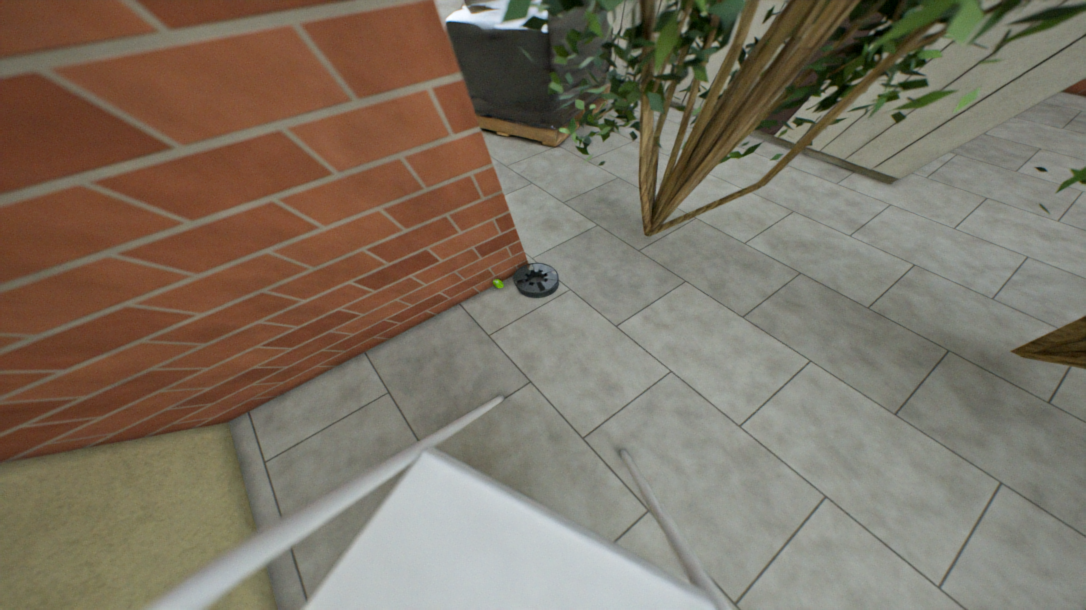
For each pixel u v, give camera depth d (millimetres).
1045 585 507
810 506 579
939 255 927
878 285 870
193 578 129
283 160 290
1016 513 563
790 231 1009
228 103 234
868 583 515
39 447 437
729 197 617
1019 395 683
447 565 253
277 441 680
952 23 219
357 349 761
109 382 406
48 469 450
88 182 228
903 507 573
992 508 568
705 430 663
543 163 1296
